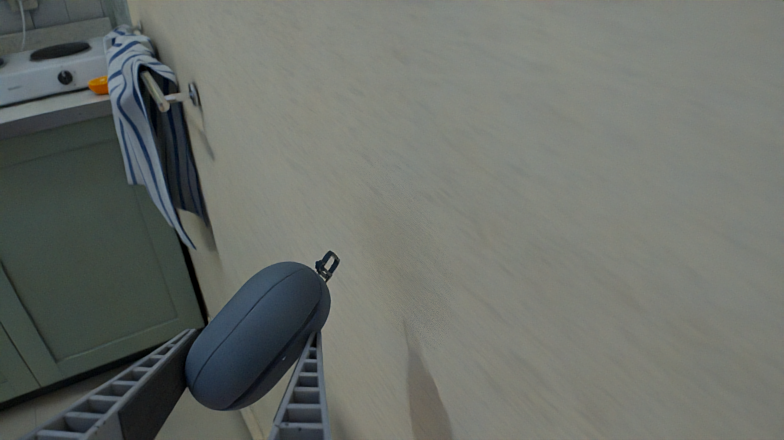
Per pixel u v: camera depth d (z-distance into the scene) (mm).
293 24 238
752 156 80
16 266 1175
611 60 98
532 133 124
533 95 120
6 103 1061
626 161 103
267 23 270
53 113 1037
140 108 679
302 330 181
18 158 1064
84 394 1460
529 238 137
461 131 150
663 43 88
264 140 346
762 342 87
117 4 1287
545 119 119
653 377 113
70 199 1181
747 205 83
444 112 154
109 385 143
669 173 95
